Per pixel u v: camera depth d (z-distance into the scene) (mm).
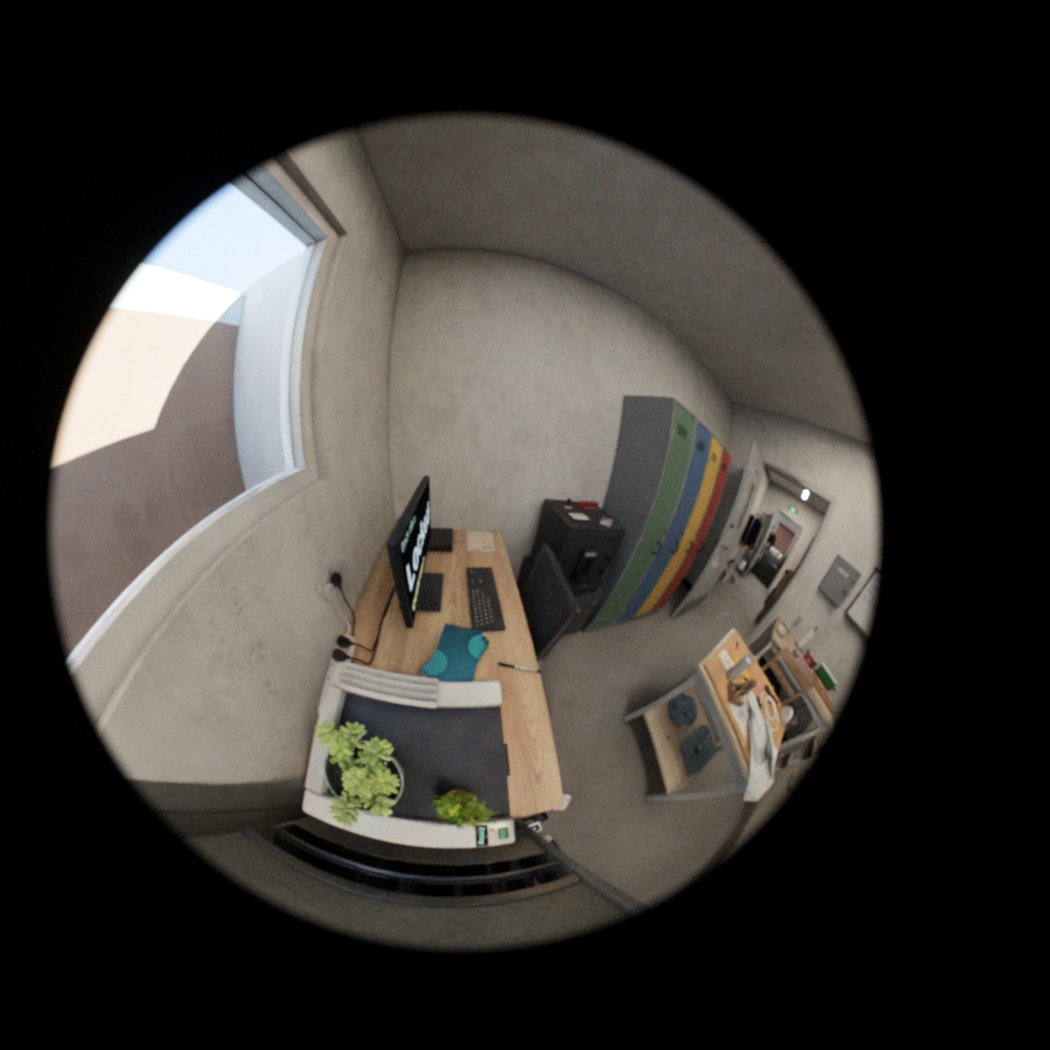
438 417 1022
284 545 362
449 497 1269
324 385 406
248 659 186
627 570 1044
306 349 287
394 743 229
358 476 763
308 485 481
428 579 904
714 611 1173
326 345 333
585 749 589
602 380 853
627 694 841
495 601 806
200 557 133
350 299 304
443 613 763
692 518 852
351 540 737
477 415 1021
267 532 303
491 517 1345
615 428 1011
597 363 795
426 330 741
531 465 1170
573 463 1155
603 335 672
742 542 1183
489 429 1063
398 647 613
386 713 284
